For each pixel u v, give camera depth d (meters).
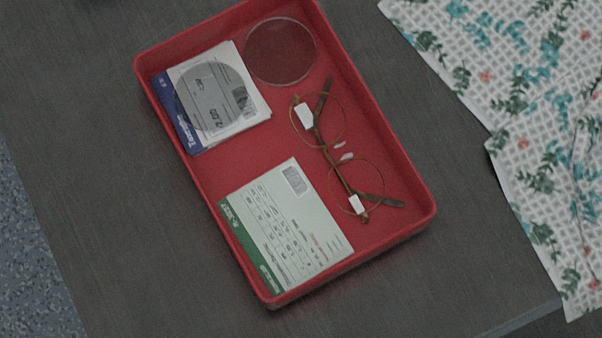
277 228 1.532
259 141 1.558
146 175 1.552
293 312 1.512
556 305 1.540
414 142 1.562
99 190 1.547
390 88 1.579
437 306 1.514
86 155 1.558
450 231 1.536
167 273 1.523
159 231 1.535
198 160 1.552
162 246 1.531
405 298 1.517
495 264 1.526
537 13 1.594
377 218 1.535
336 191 1.543
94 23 1.598
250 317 1.511
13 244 2.469
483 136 1.564
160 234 1.534
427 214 1.523
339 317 1.511
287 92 1.573
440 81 1.581
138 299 1.516
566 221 1.536
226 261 1.527
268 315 1.511
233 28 1.586
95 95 1.576
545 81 1.578
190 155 1.554
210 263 1.526
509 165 1.543
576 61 1.579
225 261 1.527
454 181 1.551
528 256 1.529
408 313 1.512
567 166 1.552
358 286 1.520
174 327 1.508
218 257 1.528
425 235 1.535
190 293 1.517
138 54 1.541
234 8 1.555
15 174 2.502
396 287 1.520
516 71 1.581
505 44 1.590
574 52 1.582
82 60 1.587
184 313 1.512
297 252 1.525
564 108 1.559
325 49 1.582
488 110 1.568
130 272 1.523
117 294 1.517
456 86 1.576
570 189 1.546
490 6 1.601
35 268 2.458
